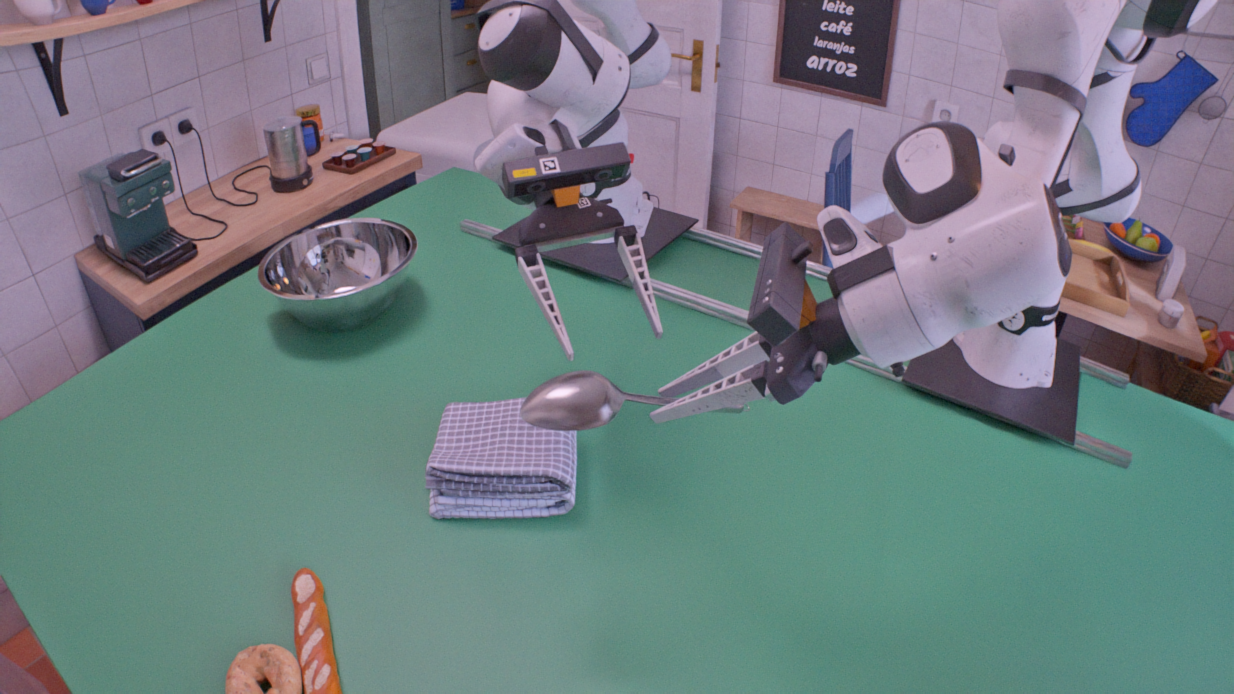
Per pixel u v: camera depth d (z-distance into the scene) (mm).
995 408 947
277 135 1534
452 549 781
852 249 517
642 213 1421
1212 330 1578
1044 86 526
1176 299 1590
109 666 593
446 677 644
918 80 2127
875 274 493
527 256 696
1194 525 762
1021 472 873
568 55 688
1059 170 561
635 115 2578
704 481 877
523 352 1093
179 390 993
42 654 1422
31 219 1272
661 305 1208
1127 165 765
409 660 657
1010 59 559
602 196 1291
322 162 1732
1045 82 524
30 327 1335
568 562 772
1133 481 841
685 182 2605
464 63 4252
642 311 1192
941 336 487
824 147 2440
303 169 1620
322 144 1905
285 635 664
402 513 822
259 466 871
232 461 875
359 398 995
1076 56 497
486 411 884
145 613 656
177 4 1235
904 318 483
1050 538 772
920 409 988
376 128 3646
